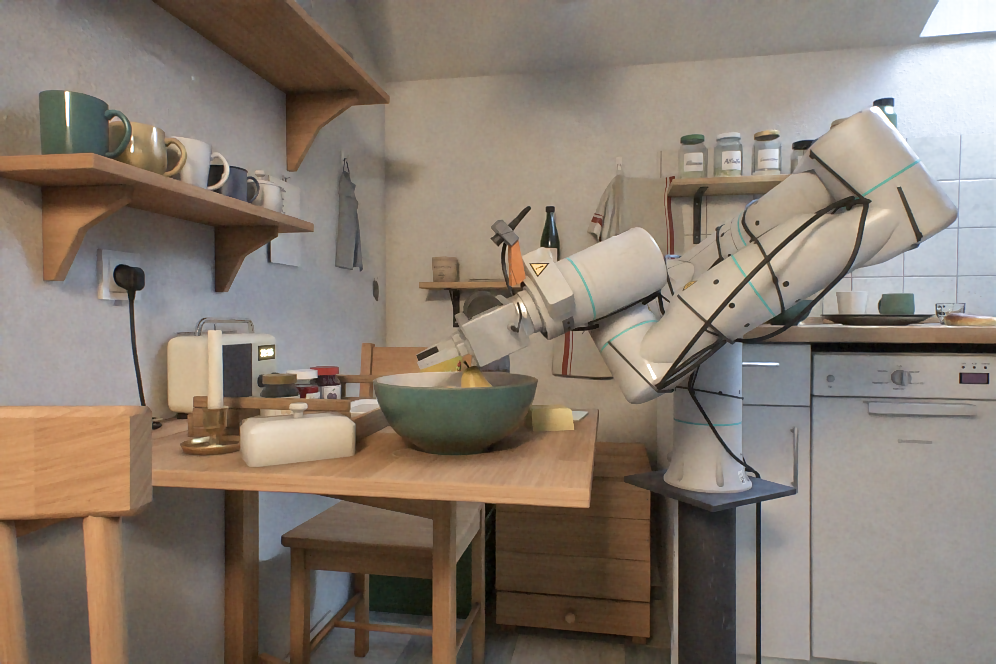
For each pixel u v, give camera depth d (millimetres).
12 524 435
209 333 895
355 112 2044
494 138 2241
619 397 2184
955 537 1475
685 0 1917
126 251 1084
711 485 1135
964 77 1982
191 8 1169
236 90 1399
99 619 438
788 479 1528
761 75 2083
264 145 1510
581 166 2190
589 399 2202
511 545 1818
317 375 1213
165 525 1183
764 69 2081
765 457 1536
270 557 1546
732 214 2101
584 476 751
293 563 1387
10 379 881
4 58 874
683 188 1987
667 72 2134
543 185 2215
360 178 2085
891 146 784
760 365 1500
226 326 1362
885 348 1727
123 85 1080
